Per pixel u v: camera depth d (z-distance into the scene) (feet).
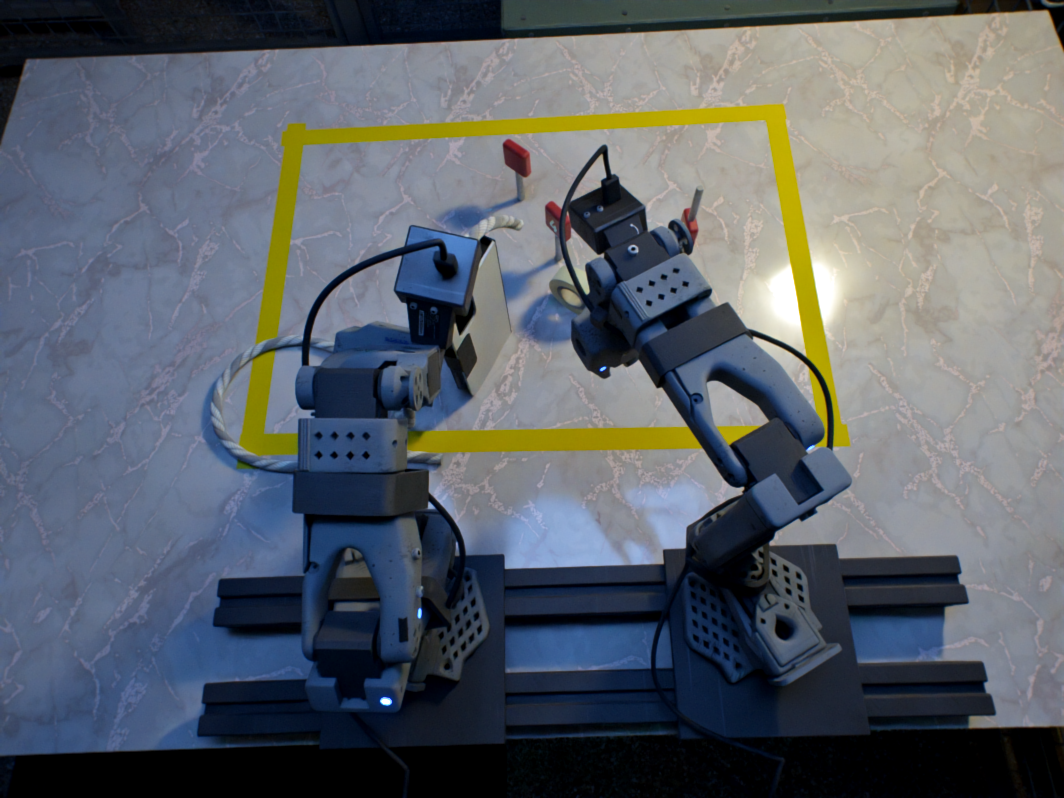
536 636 1.997
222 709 1.854
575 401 2.250
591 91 2.709
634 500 2.128
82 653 2.022
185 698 1.969
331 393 1.164
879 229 2.444
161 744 1.929
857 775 3.978
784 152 2.574
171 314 2.414
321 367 1.212
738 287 2.380
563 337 2.334
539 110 2.684
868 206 2.479
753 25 3.227
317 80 2.773
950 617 1.980
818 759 4.013
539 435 2.212
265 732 1.809
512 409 2.248
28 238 2.546
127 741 1.935
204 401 2.293
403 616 1.169
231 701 1.839
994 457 2.140
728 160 2.571
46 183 2.632
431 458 2.163
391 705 1.216
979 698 1.784
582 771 4.028
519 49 2.798
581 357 1.644
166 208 2.574
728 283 2.387
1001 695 1.905
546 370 2.293
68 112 2.753
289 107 2.728
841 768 3.993
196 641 2.023
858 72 2.698
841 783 3.966
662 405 2.236
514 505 2.135
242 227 2.534
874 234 2.437
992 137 2.567
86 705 1.971
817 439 1.217
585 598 1.902
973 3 4.344
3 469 2.231
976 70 2.681
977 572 2.021
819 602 1.860
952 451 2.151
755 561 1.659
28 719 1.964
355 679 1.207
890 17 3.212
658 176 2.555
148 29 6.245
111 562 2.113
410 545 1.194
